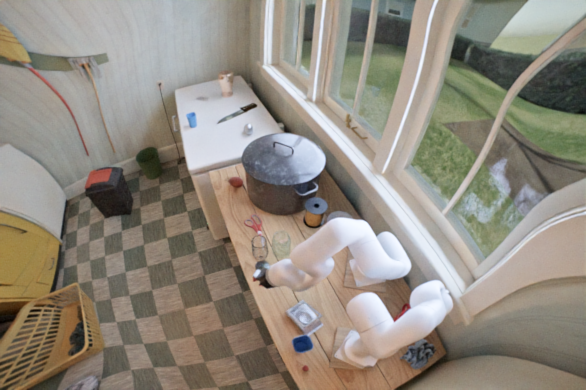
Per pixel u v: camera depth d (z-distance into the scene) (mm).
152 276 1874
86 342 1164
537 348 486
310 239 711
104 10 1263
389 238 854
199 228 2200
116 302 1662
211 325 1679
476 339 665
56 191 1943
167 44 1718
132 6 1294
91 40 1337
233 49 2070
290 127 1829
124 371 1272
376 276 677
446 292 618
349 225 670
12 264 1322
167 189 2462
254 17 1726
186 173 2611
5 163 1495
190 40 1802
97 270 1812
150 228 2162
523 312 488
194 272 1938
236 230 1188
